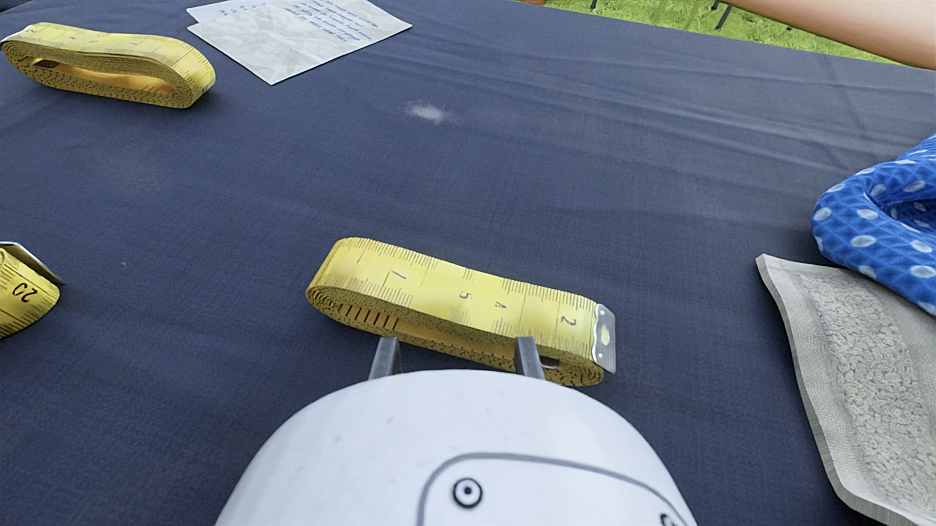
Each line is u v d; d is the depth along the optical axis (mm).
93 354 119
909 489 104
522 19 278
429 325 113
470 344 119
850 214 145
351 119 197
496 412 54
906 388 116
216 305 131
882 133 216
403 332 121
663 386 123
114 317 126
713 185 182
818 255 160
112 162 168
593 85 229
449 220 160
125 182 162
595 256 153
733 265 154
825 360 123
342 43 240
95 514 96
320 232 152
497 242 154
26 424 106
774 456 112
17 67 192
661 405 119
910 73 259
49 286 126
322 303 120
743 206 175
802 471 111
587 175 181
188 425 108
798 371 125
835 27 1108
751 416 119
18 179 159
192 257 142
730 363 129
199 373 117
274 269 141
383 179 172
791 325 130
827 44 2044
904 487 105
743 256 157
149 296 131
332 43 239
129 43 181
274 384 116
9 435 105
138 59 175
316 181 169
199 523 96
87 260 138
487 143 191
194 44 231
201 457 104
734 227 167
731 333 136
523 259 150
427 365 122
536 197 170
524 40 259
